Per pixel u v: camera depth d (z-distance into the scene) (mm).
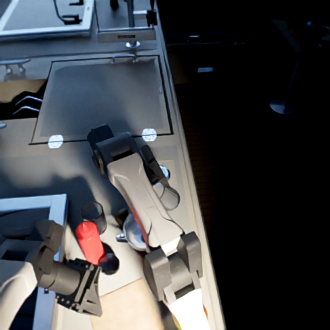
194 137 2638
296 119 2801
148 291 858
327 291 1788
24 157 1187
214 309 828
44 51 1717
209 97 3005
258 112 2861
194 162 2453
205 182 2322
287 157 2492
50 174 1132
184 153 1206
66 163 1167
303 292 1786
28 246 527
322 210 2160
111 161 577
